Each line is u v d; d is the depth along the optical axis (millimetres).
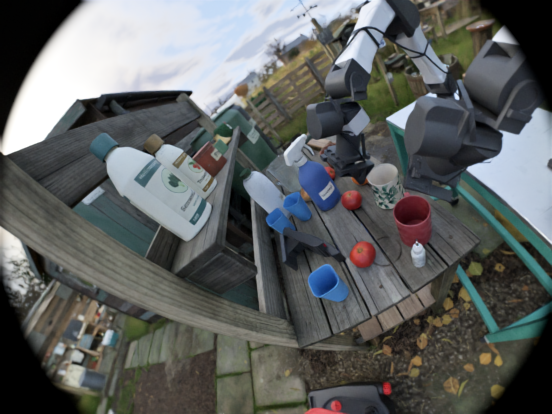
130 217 933
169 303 220
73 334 3235
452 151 158
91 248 164
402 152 724
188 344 1740
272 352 1166
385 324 667
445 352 585
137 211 1021
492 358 431
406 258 364
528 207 195
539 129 219
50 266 1504
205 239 258
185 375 1448
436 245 332
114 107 923
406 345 728
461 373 482
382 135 1913
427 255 335
